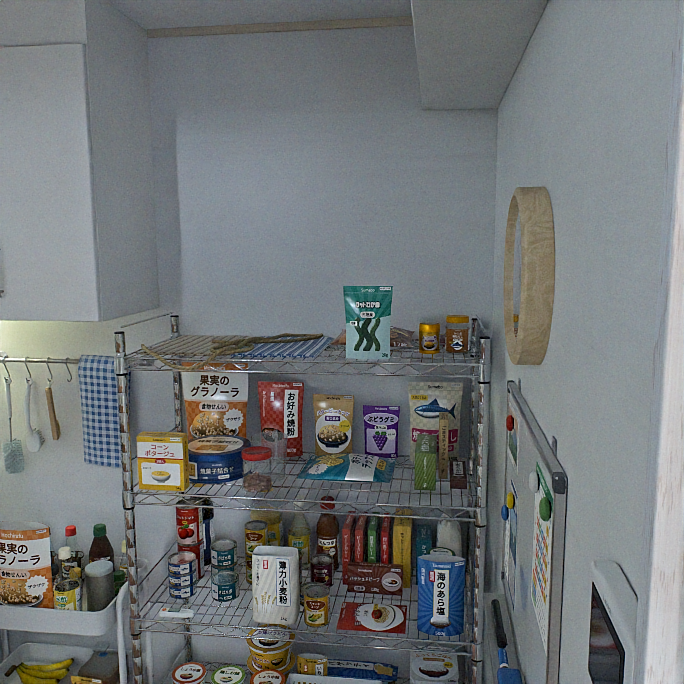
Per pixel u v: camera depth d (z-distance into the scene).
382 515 1.614
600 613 0.538
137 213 1.868
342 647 2.109
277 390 1.954
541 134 1.048
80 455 2.134
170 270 2.005
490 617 1.270
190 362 1.961
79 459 2.137
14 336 2.105
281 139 1.906
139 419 2.089
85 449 2.054
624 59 0.585
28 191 1.639
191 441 1.856
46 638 2.249
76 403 2.110
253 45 1.878
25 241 1.659
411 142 1.859
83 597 2.016
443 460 1.764
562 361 0.849
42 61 1.588
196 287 2.002
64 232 1.642
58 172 1.622
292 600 1.702
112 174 1.721
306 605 1.704
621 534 0.573
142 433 1.707
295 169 1.913
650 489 0.353
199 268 1.993
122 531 2.153
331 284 1.947
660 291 0.341
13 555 1.848
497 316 1.747
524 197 0.963
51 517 2.180
